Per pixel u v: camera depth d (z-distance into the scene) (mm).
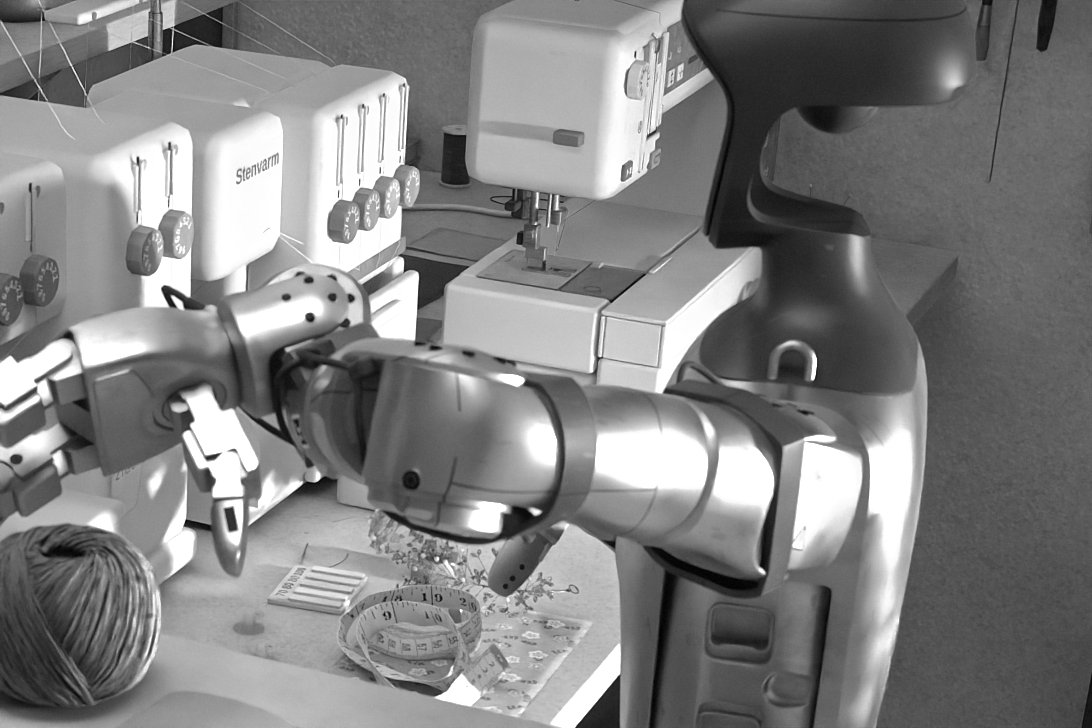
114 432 1238
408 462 1074
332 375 1137
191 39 2745
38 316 1571
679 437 1127
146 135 1616
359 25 2747
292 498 1906
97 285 1587
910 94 1208
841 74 1206
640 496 1119
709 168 2270
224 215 1761
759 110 1223
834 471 1204
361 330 1217
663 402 1133
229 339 1229
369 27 2743
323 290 1230
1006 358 2594
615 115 1976
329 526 1861
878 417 1246
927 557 2711
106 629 1135
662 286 2100
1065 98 2473
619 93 1970
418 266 2421
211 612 1722
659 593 1293
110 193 1567
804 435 1175
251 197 1787
